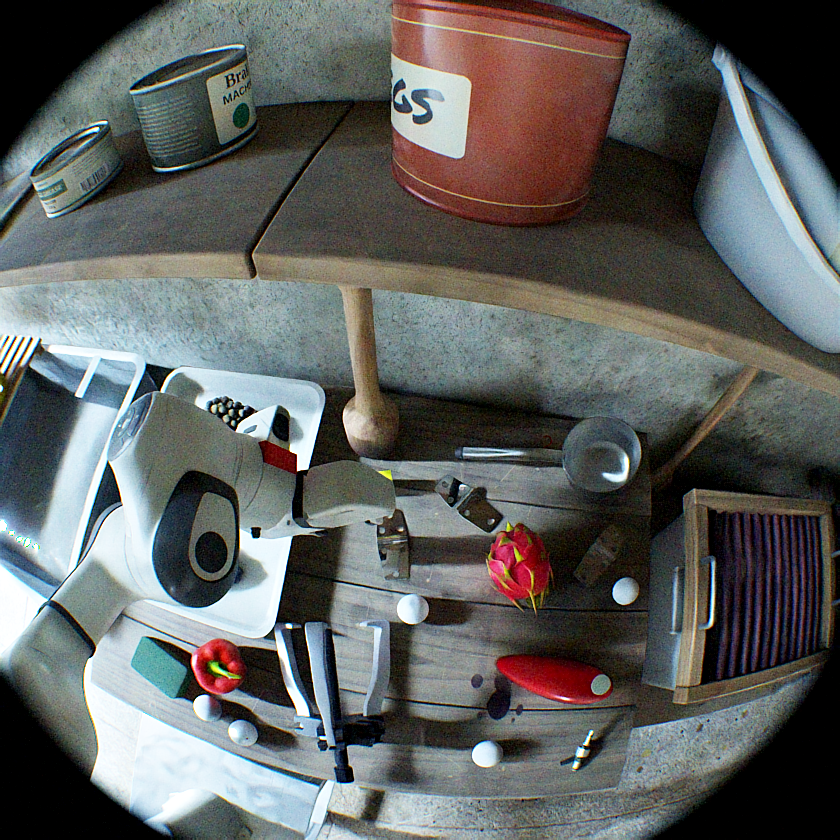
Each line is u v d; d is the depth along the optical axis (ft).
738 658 2.224
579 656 1.825
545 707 1.704
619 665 1.786
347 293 1.357
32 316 2.351
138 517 0.948
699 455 2.630
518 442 2.374
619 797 3.086
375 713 1.638
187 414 1.100
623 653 1.816
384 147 0.906
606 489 2.182
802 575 1.843
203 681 1.530
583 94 0.511
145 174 0.913
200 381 2.450
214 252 0.724
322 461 2.301
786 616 1.724
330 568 2.038
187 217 0.785
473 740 1.633
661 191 0.896
